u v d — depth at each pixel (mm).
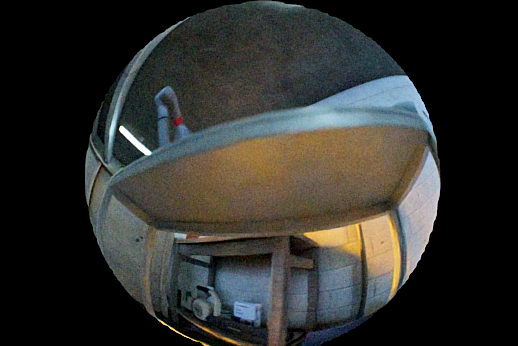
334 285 525
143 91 1247
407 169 218
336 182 274
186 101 1520
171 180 291
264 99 1546
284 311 303
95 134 1310
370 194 306
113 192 308
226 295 830
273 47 1038
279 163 243
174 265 764
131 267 526
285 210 365
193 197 339
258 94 1499
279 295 341
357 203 339
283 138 160
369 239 554
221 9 471
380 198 323
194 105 1578
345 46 844
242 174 267
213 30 804
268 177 270
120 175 267
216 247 644
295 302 574
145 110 1505
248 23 774
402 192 247
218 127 203
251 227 412
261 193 310
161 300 549
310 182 277
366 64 939
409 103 595
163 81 1227
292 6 439
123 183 252
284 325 265
